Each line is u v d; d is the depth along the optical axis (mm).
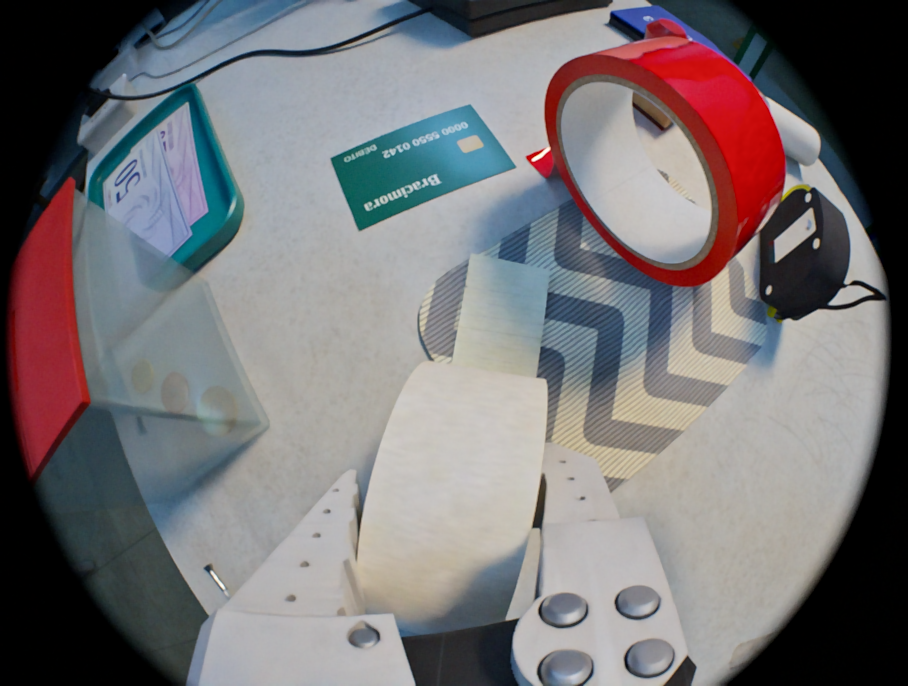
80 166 1573
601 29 225
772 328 167
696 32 209
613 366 167
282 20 252
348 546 69
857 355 157
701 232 147
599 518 71
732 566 141
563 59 215
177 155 213
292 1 263
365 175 198
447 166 196
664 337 168
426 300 178
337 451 169
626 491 157
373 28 234
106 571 1005
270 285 188
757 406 159
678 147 195
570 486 87
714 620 134
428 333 175
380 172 198
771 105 163
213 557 158
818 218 116
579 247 180
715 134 84
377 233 190
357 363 177
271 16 258
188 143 215
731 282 172
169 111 230
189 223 197
